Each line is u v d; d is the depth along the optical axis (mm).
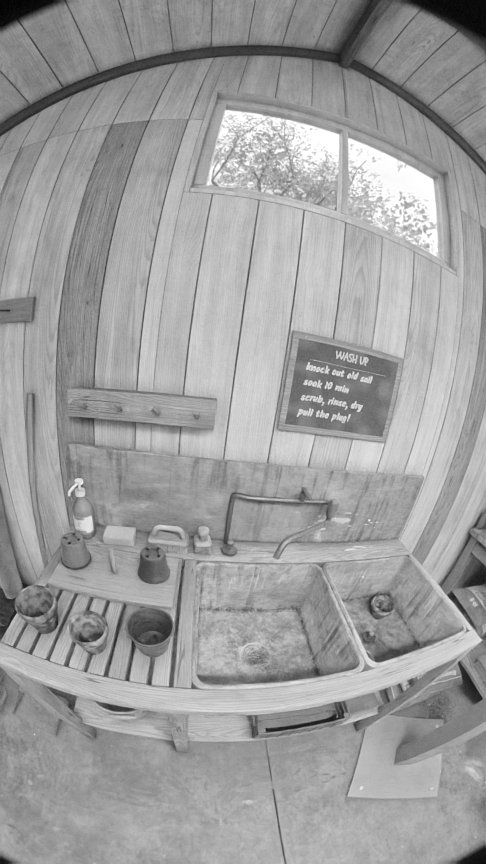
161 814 280
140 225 589
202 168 557
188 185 553
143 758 536
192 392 767
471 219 574
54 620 426
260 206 594
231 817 301
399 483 882
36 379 709
